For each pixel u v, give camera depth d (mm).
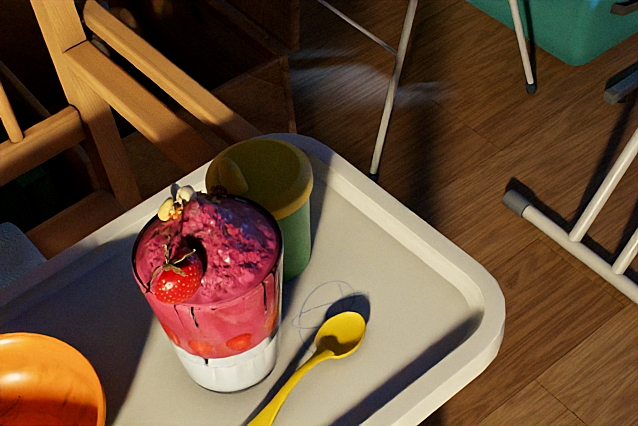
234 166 638
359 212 751
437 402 643
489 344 651
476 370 657
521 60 2024
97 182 1472
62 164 1569
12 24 1798
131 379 664
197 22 1767
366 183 754
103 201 1078
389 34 2108
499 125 1901
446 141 1881
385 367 658
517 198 1730
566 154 1838
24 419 644
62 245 1039
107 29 955
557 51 1999
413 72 2020
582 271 1654
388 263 716
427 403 633
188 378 662
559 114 1911
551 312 1603
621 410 1476
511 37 2075
